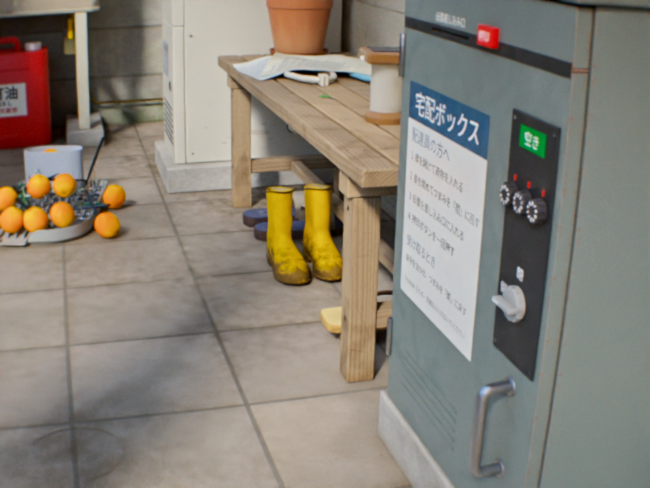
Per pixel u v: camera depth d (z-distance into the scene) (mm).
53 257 2158
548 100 848
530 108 884
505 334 973
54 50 3438
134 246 2246
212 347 1722
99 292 1961
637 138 842
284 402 1530
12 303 1887
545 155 858
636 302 911
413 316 1250
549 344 897
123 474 1304
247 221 2402
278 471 1331
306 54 2440
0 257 2148
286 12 2397
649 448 994
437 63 1097
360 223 1499
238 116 2470
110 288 1984
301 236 2316
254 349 1720
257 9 2608
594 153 833
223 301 1933
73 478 1286
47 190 2408
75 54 3469
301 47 2442
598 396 940
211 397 1539
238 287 2009
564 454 954
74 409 1478
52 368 1614
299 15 2396
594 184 845
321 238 2101
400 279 1289
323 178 2811
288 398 1544
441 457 1187
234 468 1335
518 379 956
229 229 2384
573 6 785
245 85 2173
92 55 3492
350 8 2701
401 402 1325
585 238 863
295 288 2012
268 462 1355
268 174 2754
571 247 869
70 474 1295
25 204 2335
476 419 974
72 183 2410
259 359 1681
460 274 1084
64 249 2215
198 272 2088
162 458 1352
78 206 2513
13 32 3363
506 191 921
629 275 896
